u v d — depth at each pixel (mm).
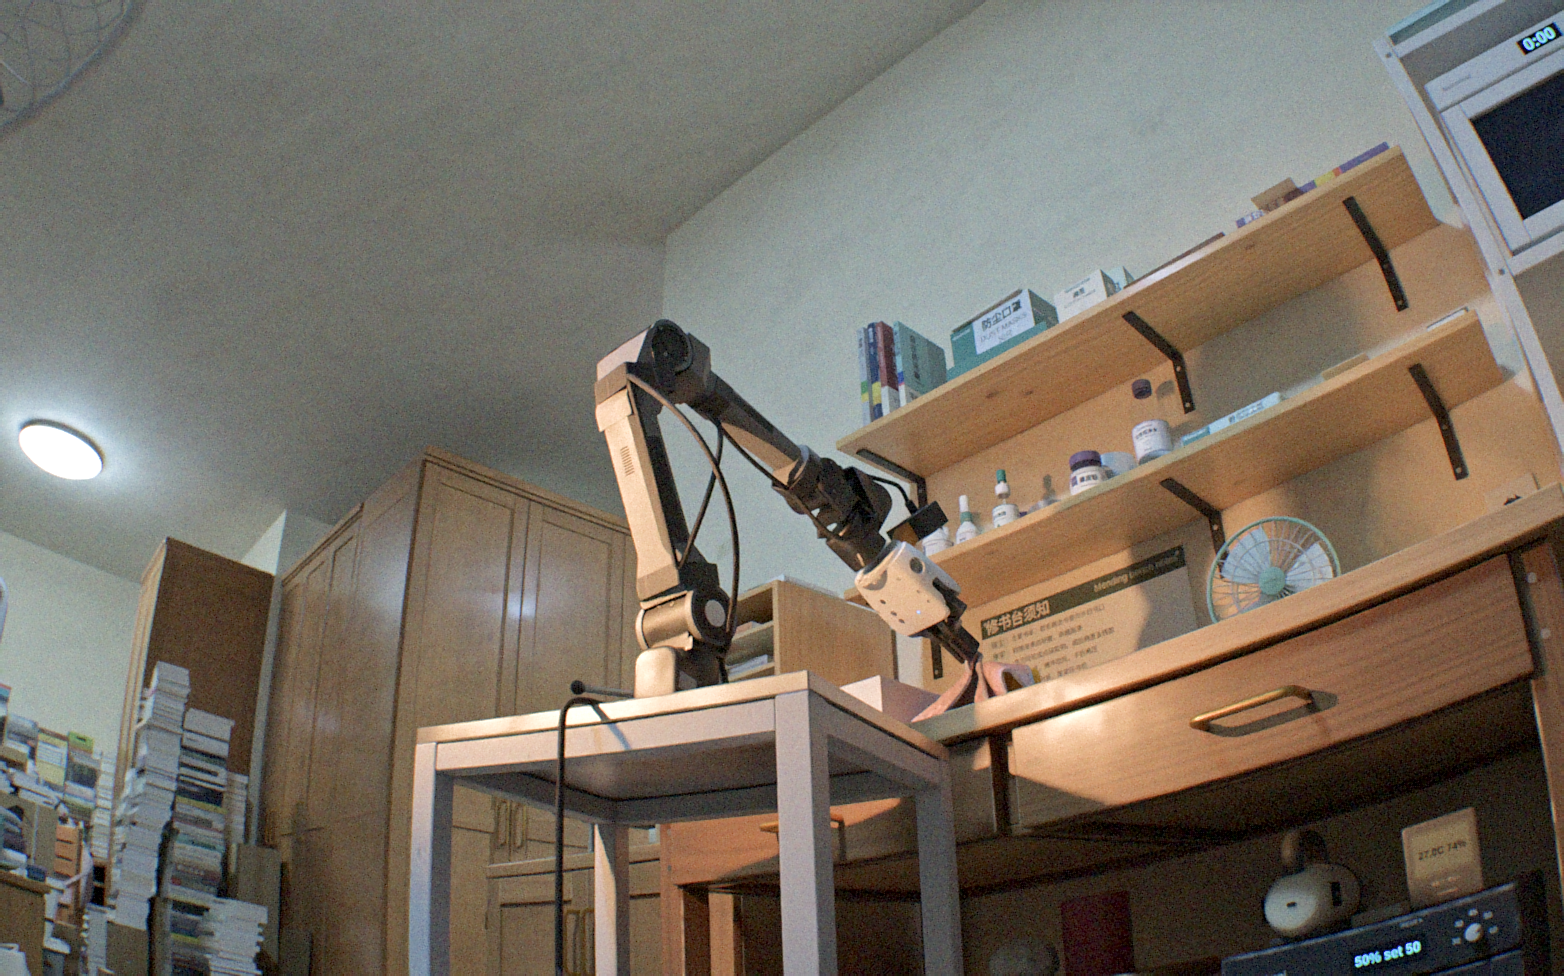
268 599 4519
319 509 4778
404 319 3523
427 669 3268
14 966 1374
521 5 2416
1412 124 1508
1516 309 947
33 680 4824
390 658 3252
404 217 3069
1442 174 1331
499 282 3386
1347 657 779
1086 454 1624
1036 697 985
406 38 2460
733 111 2797
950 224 2298
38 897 1866
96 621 5319
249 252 3126
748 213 2929
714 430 2688
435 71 2574
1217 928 1340
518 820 3276
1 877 1795
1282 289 1582
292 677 4072
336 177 2880
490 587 3583
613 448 1047
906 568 1250
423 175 2917
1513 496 1217
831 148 2741
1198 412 1687
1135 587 1664
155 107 2505
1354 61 1629
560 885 727
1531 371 1132
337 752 3401
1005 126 2271
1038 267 2064
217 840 3391
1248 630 846
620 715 815
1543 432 1211
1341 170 1369
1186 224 1823
